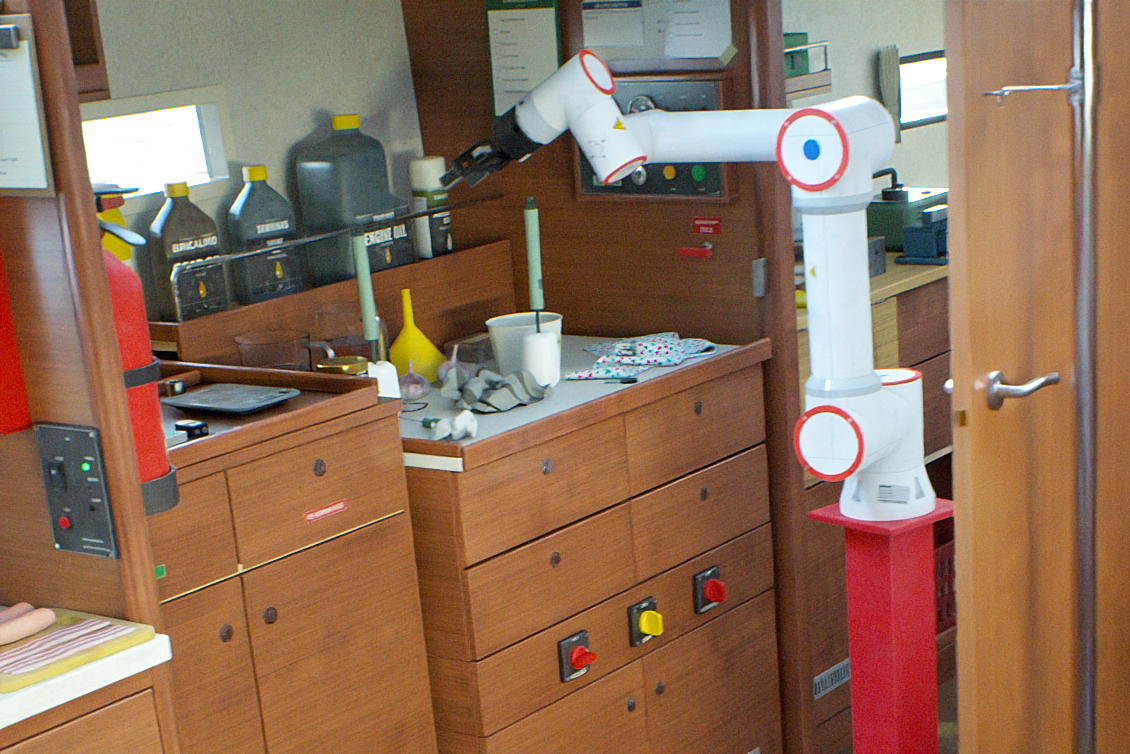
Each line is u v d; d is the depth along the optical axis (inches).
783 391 149.70
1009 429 107.41
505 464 127.83
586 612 136.70
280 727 120.26
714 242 149.32
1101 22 108.75
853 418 126.20
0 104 90.69
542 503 131.30
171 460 110.14
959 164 99.83
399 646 127.37
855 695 140.31
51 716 93.44
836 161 121.08
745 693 153.75
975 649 108.20
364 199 147.09
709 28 143.80
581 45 150.11
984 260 102.47
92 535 97.10
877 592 136.02
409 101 159.55
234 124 146.34
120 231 95.28
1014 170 103.54
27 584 101.80
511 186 157.66
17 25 88.75
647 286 153.77
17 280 94.89
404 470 125.37
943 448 176.18
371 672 125.72
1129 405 119.01
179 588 112.54
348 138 147.00
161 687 98.36
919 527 135.38
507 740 132.11
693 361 145.42
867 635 137.84
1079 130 98.47
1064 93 106.61
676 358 144.14
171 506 100.60
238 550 115.65
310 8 150.81
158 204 141.50
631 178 149.63
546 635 133.67
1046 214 107.06
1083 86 97.58
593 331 157.84
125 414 94.97
